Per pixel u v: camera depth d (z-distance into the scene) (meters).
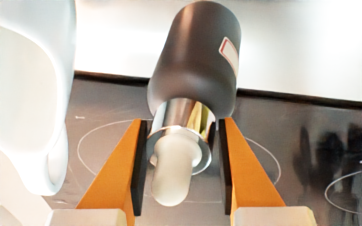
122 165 0.119
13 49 0.257
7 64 0.255
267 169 0.428
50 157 0.283
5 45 0.254
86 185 0.532
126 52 0.295
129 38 0.281
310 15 0.245
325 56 0.275
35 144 0.244
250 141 0.379
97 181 0.113
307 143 0.370
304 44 0.267
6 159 0.499
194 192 0.510
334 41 0.262
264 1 0.240
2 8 0.163
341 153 0.379
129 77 0.321
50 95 0.255
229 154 0.123
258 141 0.377
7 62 0.255
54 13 0.192
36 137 0.245
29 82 0.259
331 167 0.407
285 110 0.328
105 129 0.390
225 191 0.115
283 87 0.310
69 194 0.571
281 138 0.368
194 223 0.625
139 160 0.124
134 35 0.278
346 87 0.302
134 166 0.122
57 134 0.233
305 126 0.345
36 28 0.178
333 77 0.293
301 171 0.423
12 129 0.249
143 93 0.329
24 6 0.174
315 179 0.436
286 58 0.281
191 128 0.127
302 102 0.319
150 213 0.606
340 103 0.320
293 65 0.287
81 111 0.366
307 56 0.277
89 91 0.336
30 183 0.255
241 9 0.247
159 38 0.278
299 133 0.356
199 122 0.131
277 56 0.280
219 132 0.136
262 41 0.269
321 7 0.239
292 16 0.248
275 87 0.311
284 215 0.097
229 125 0.136
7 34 0.253
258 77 0.303
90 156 0.450
